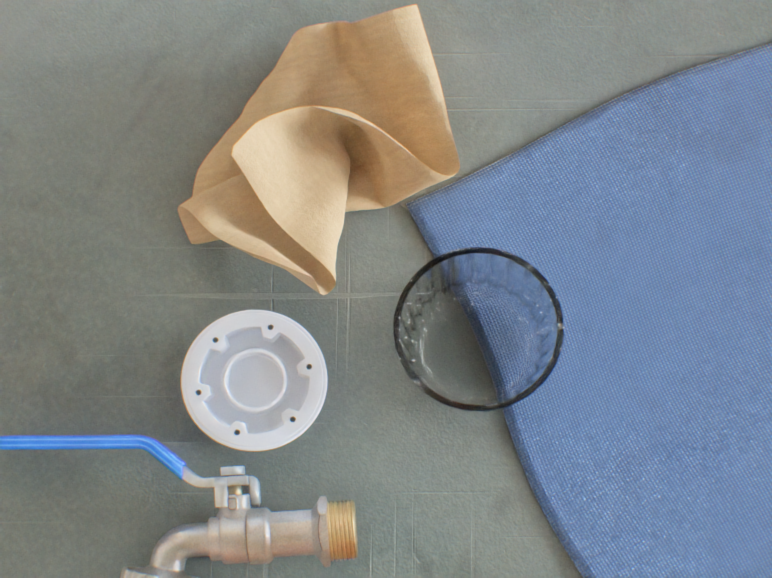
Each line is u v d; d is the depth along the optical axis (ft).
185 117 2.154
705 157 2.142
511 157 2.140
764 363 2.095
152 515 2.064
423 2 2.182
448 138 2.035
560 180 2.135
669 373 2.093
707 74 2.159
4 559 2.054
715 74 2.159
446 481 2.072
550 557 2.055
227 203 2.044
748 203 2.132
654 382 2.091
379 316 2.108
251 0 2.182
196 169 2.142
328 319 2.108
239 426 1.998
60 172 2.141
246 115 2.078
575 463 2.071
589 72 2.165
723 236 2.124
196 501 2.067
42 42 2.172
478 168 2.142
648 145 2.144
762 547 2.055
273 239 2.074
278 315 2.023
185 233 2.127
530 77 2.164
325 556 1.968
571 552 2.052
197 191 2.103
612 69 2.166
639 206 2.131
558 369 2.093
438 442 2.080
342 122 2.046
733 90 2.156
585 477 2.068
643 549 2.053
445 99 2.159
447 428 2.083
